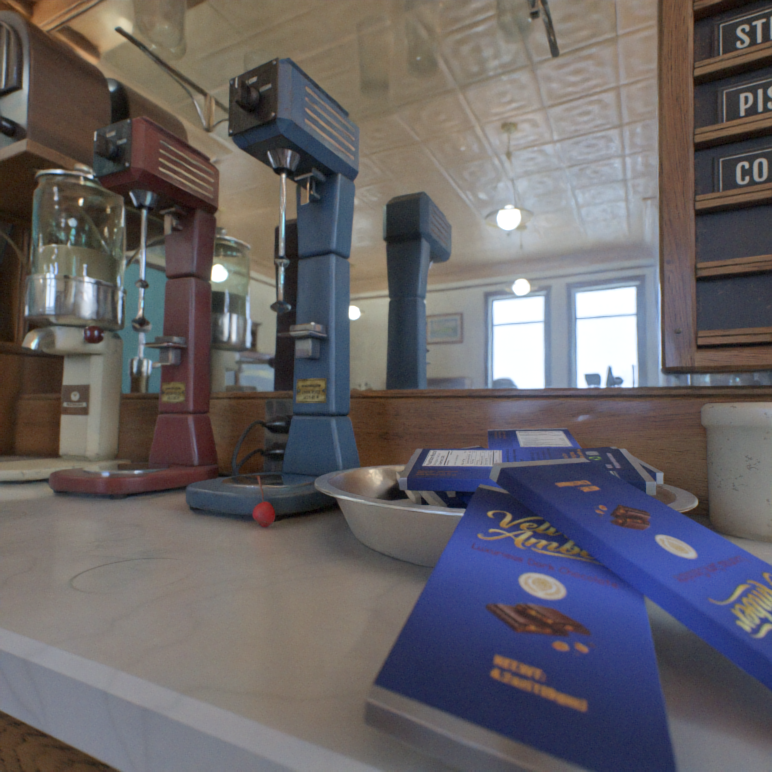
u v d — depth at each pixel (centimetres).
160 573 31.8
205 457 72.0
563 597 19.5
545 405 61.3
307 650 21.7
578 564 21.9
